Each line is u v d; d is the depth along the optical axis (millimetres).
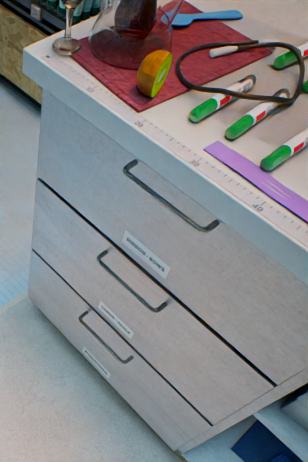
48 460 1224
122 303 907
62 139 765
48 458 1227
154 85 575
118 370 1101
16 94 2044
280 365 646
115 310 946
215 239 613
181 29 689
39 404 1304
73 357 1380
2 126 1930
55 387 1331
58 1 1573
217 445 1117
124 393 1149
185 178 557
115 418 1284
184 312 759
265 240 513
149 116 589
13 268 1550
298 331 585
